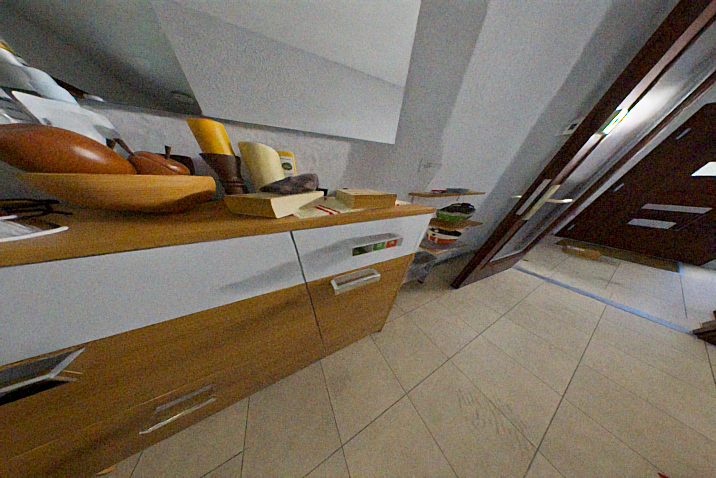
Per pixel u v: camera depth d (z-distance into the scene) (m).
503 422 0.571
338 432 0.542
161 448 0.504
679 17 0.417
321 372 0.708
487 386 0.670
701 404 0.627
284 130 0.414
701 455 0.508
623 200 1.963
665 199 1.748
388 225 0.330
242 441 0.520
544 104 0.817
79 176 0.164
